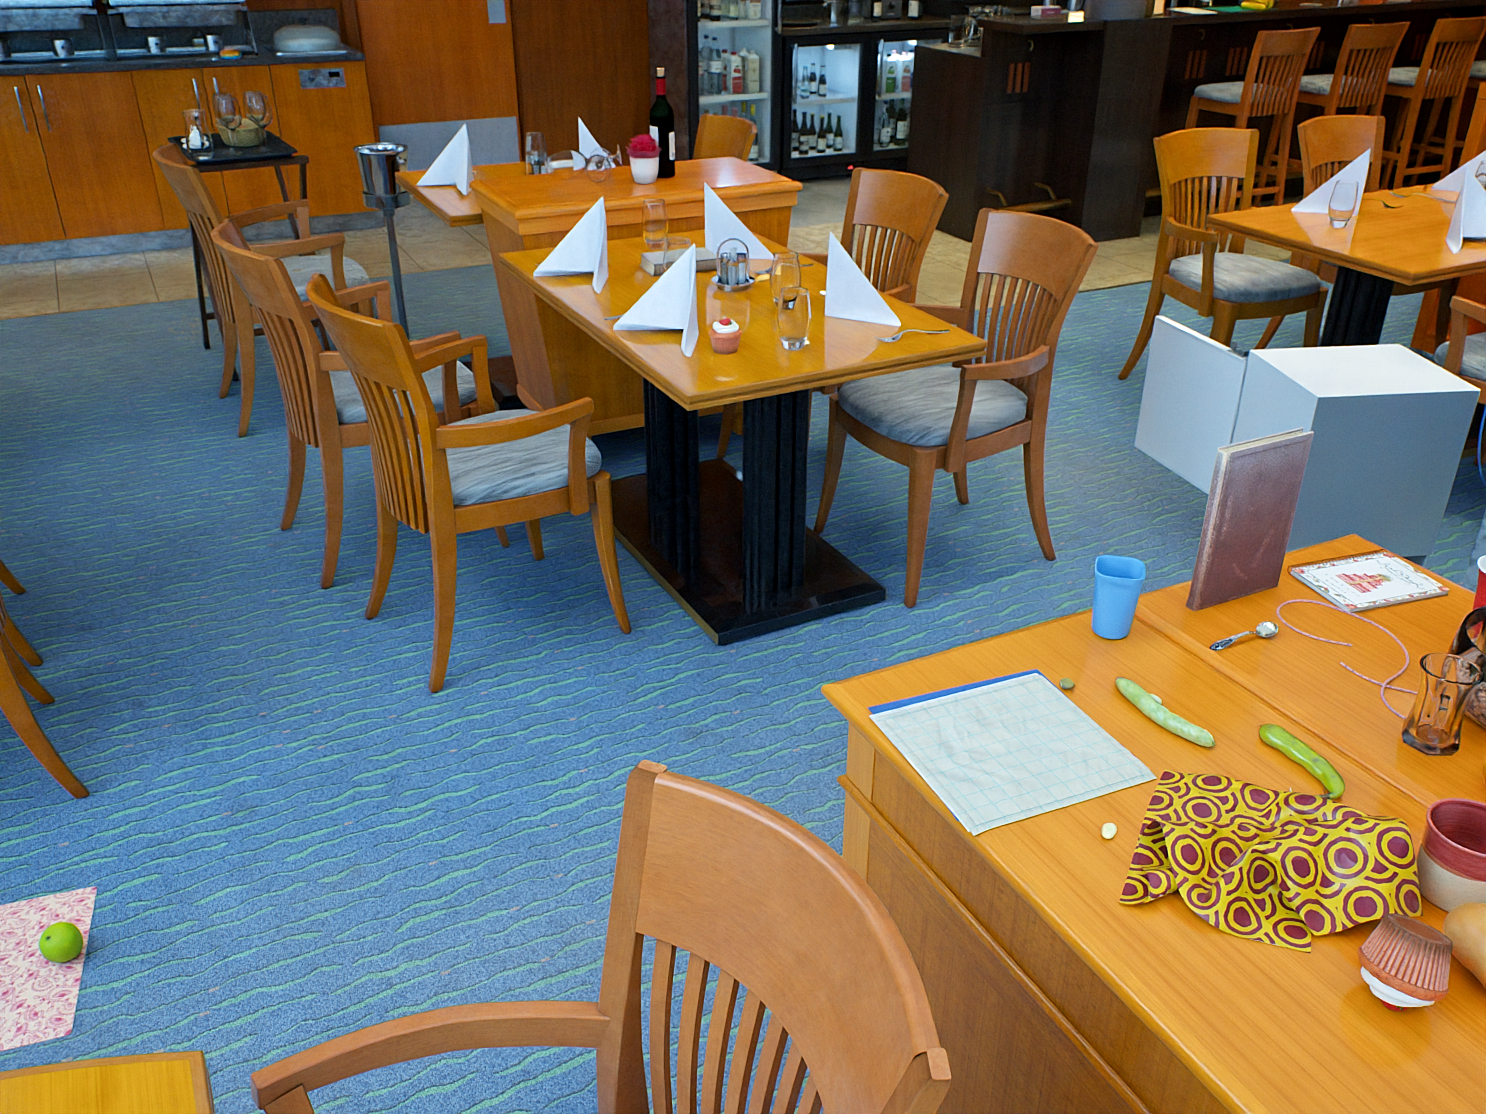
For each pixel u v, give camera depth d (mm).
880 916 1089
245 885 2410
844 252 3037
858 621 3282
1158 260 4623
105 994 2176
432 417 2725
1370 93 6770
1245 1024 1125
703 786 1249
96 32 6471
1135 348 4804
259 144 4783
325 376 3213
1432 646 1684
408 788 2668
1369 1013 1137
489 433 2757
